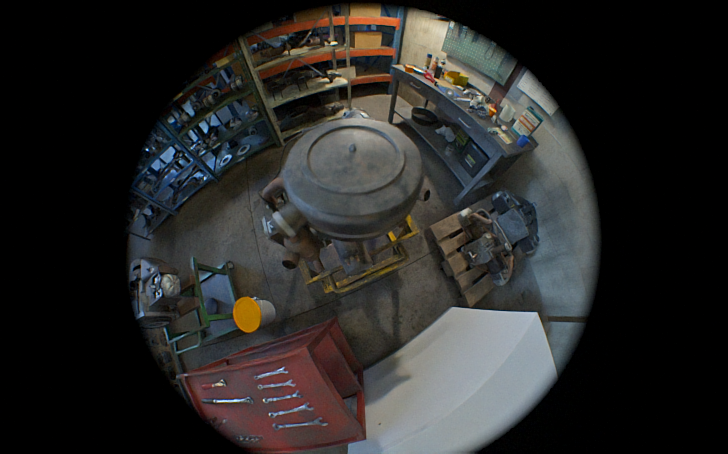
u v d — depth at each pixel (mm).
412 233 884
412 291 1347
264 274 1362
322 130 261
